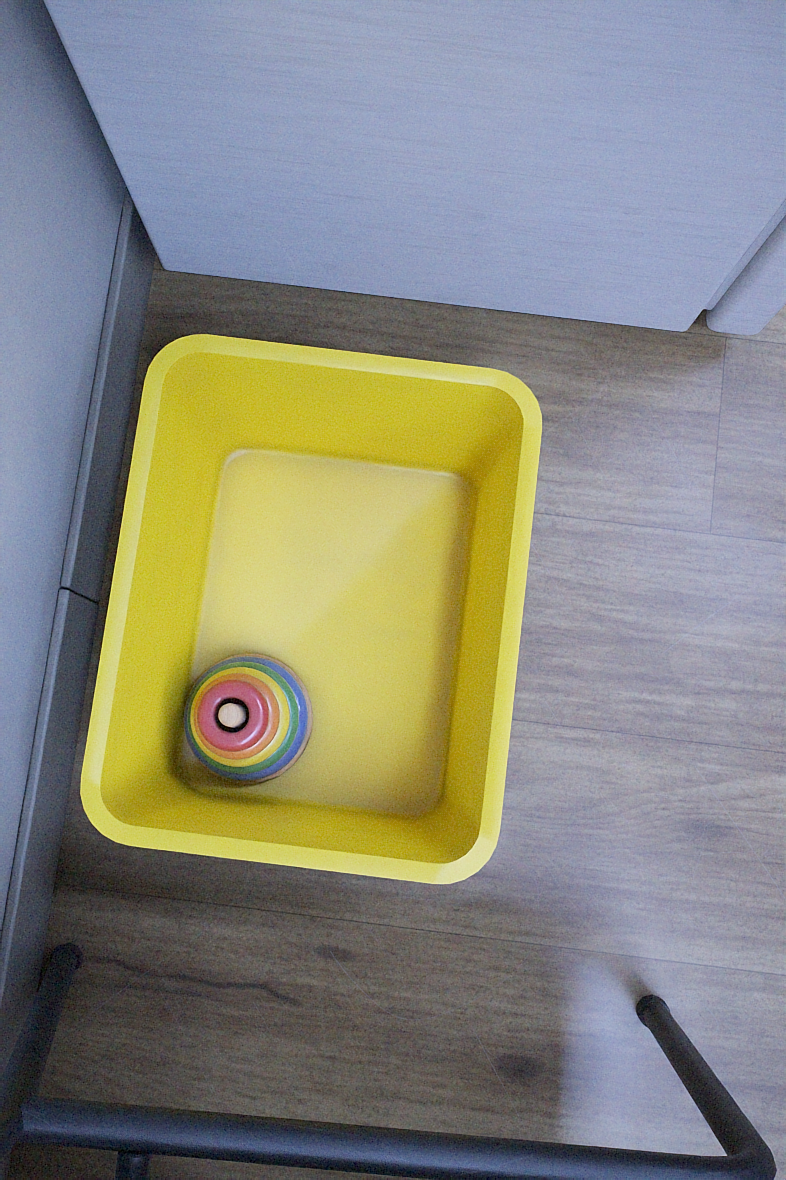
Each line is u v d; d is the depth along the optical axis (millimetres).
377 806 961
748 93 637
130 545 793
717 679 982
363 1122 927
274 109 714
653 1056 936
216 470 995
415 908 952
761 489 1008
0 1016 845
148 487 804
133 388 1012
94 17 642
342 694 975
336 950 947
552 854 960
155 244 941
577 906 953
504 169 752
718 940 950
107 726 775
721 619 990
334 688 976
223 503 999
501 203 798
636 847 961
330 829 851
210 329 1026
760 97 639
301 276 969
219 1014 938
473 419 879
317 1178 920
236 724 840
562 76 643
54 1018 729
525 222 822
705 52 606
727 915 953
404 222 846
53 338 807
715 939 950
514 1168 551
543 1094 931
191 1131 553
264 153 770
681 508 1005
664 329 988
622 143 703
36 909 906
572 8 584
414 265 919
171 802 882
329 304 1030
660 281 892
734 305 922
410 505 1000
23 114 699
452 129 711
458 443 936
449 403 853
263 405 905
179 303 1029
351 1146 553
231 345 815
